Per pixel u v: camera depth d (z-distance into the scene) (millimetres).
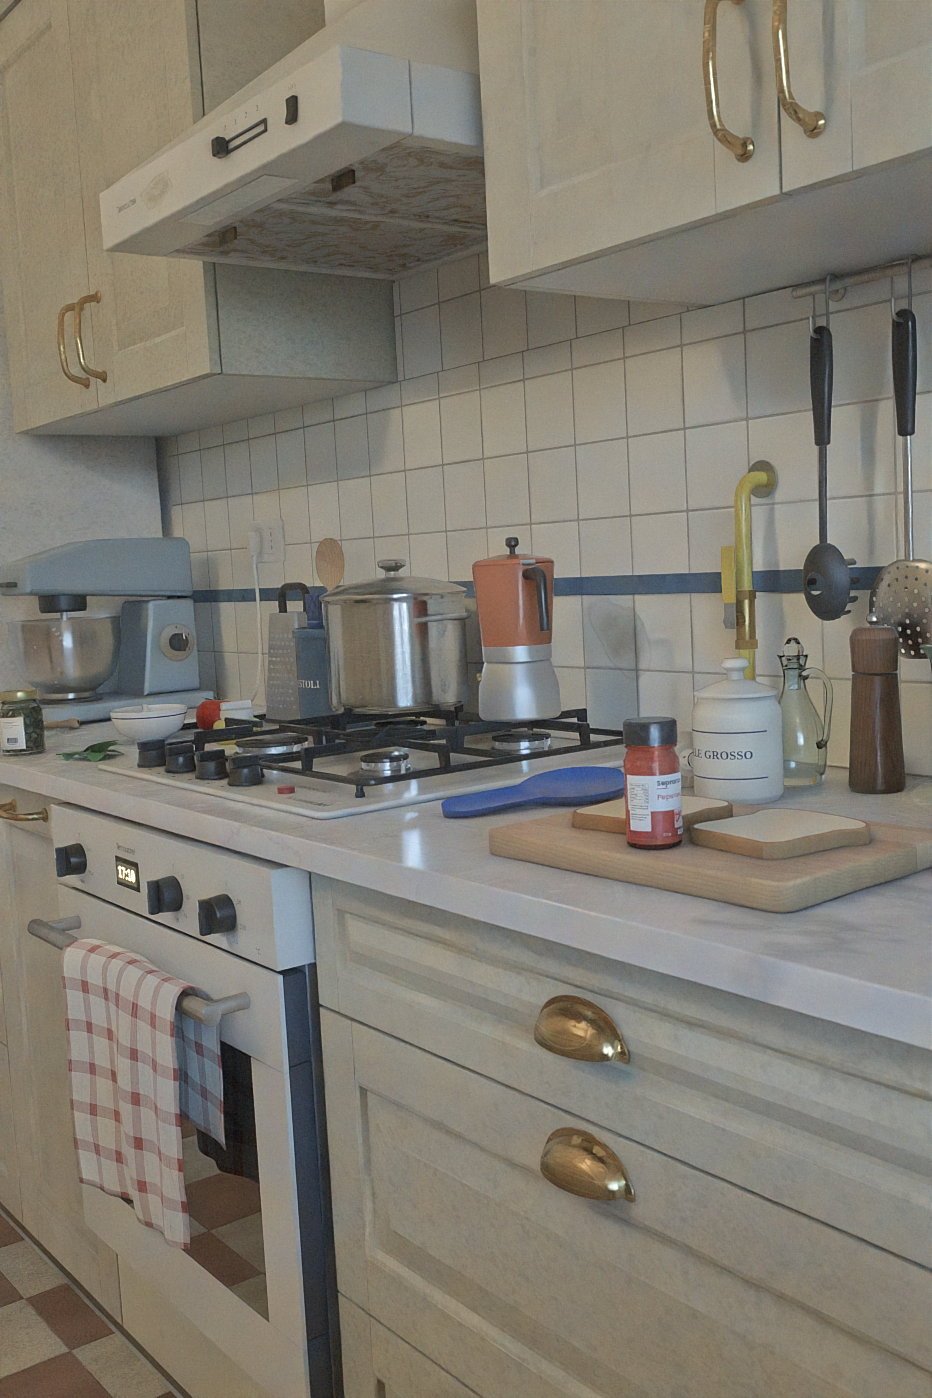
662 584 1719
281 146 1437
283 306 2010
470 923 1151
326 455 2324
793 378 1531
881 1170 844
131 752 2003
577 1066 1059
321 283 2047
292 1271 1386
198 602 2756
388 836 1278
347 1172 1360
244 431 2542
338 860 1237
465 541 2040
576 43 1298
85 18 2156
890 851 1012
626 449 1751
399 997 1253
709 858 1020
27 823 2013
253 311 1981
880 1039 826
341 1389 1441
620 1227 1047
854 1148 860
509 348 1915
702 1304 977
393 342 2131
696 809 1146
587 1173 1029
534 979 1102
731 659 1361
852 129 1066
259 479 2515
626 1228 1042
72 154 2249
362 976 1307
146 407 2296
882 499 1454
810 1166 880
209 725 2173
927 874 1026
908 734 1458
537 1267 1127
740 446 1601
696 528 1669
